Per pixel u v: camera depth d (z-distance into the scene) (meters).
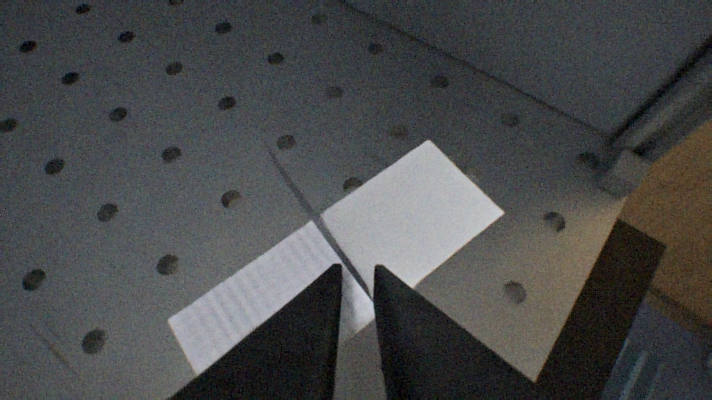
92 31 0.302
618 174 0.219
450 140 0.252
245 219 0.231
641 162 0.222
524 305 0.206
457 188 0.233
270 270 0.214
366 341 0.200
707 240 0.824
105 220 0.242
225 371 0.059
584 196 0.233
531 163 0.243
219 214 0.233
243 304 0.206
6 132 0.271
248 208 0.234
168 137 0.258
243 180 0.242
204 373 0.059
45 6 0.316
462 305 0.207
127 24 0.305
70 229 0.231
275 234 0.226
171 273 0.230
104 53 0.292
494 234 0.224
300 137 0.255
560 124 0.255
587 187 0.235
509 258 0.217
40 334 0.205
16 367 0.198
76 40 0.298
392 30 0.296
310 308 0.092
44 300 0.213
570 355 0.198
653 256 0.219
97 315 0.209
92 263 0.221
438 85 0.284
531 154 0.246
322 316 0.086
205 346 0.198
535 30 0.228
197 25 0.303
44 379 0.196
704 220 0.794
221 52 0.290
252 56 0.287
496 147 0.249
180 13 0.309
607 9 0.196
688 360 0.977
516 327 0.202
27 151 0.255
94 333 0.209
